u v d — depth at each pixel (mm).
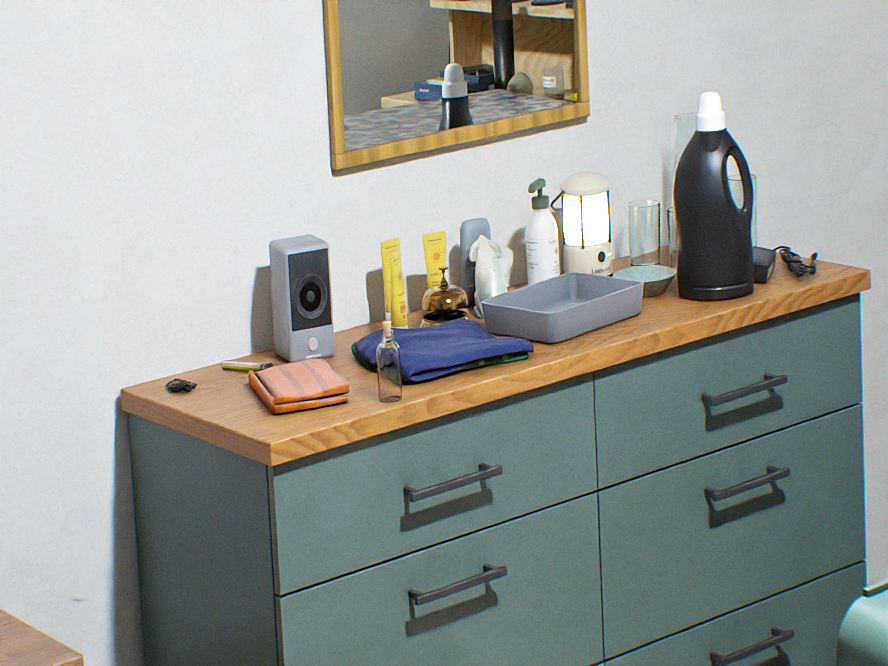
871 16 5252
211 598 4036
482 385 4036
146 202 4206
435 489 3964
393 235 4532
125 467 4228
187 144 4246
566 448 4183
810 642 4594
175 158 4234
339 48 4395
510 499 4118
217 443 3929
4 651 3487
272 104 4345
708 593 4420
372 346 4181
